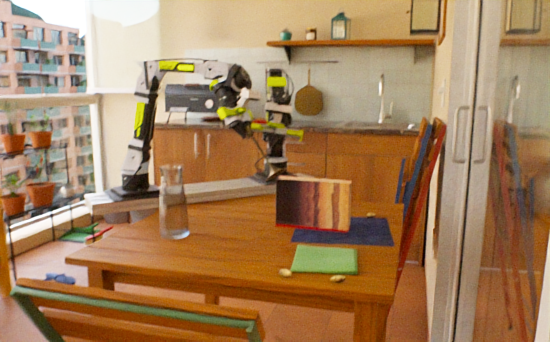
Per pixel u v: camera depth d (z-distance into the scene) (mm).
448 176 1785
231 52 3649
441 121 1914
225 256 1172
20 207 2723
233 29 3618
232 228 1405
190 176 3324
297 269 1073
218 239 1302
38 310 782
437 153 1785
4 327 2198
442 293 1877
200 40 3701
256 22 3563
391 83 3397
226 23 3622
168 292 2629
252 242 1280
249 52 3613
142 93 1548
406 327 2263
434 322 1908
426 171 1806
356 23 3384
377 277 1053
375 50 3380
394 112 3431
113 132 4055
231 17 3604
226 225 1434
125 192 1594
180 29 3725
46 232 3439
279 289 1020
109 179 4158
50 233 3480
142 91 1549
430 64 3305
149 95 1549
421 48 3300
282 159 1901
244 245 1255
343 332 2215
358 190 3044
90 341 848
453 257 1819
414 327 2263
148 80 1528
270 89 1765
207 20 3655
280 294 1091
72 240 3473
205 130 3229
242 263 1131
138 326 757
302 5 3454
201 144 3256
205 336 729
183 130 3270
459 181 1759
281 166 1900
